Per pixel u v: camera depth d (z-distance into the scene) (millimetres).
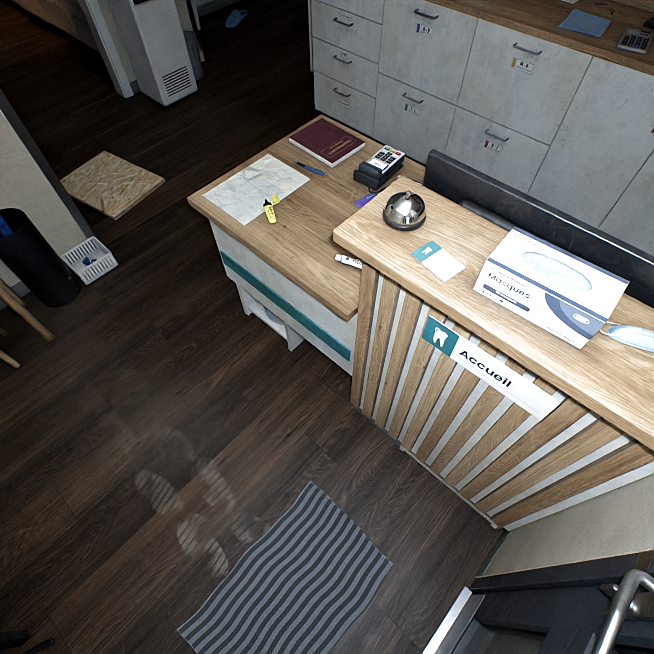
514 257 674
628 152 1722
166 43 2753
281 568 1443
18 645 1321
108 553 1480
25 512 1556
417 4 1927
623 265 722
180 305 2062
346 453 1659
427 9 1911
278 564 1449
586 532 882
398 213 790
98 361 1898
